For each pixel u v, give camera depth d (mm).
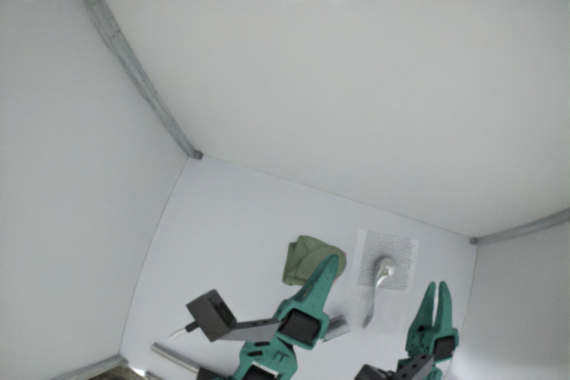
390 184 394
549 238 226
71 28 149
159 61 269
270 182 545
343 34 169
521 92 120
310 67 219
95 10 158
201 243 495
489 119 171
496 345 256
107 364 315
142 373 370
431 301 221
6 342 84
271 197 532
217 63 252
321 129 318
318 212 519
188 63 263
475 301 399
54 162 200
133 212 406
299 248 477
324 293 198
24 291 149
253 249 491
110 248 351
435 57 149
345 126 293
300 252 475
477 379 245
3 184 121
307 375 388
